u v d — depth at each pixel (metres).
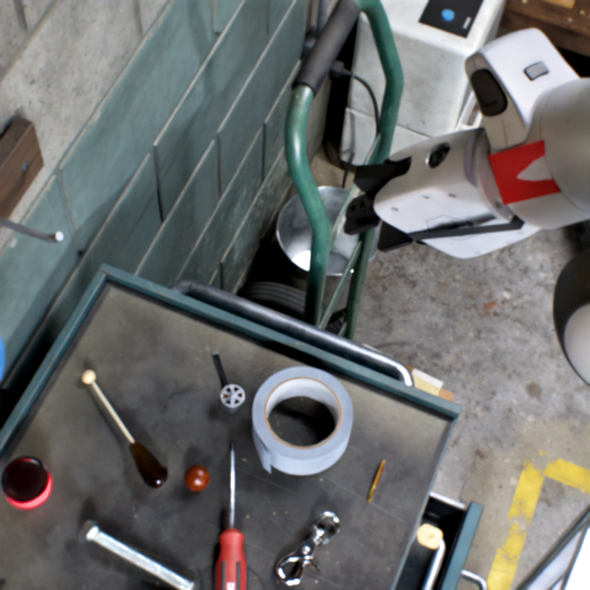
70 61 1.136
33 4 1.016
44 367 1.213
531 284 2.468
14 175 1.050
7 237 1.147
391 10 2.160
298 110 1.199
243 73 1.767
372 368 1.328
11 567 1.113
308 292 1.437
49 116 1.136
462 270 2.477
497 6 2.235
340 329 1.999
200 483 1.145
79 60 1.156
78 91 1.182
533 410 2.310
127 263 1.559
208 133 1.704
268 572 1.125
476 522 1.319
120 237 1.489
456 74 2.178
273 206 2.374
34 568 1.114
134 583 1.112
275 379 1.186
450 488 2.213
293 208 2.313
